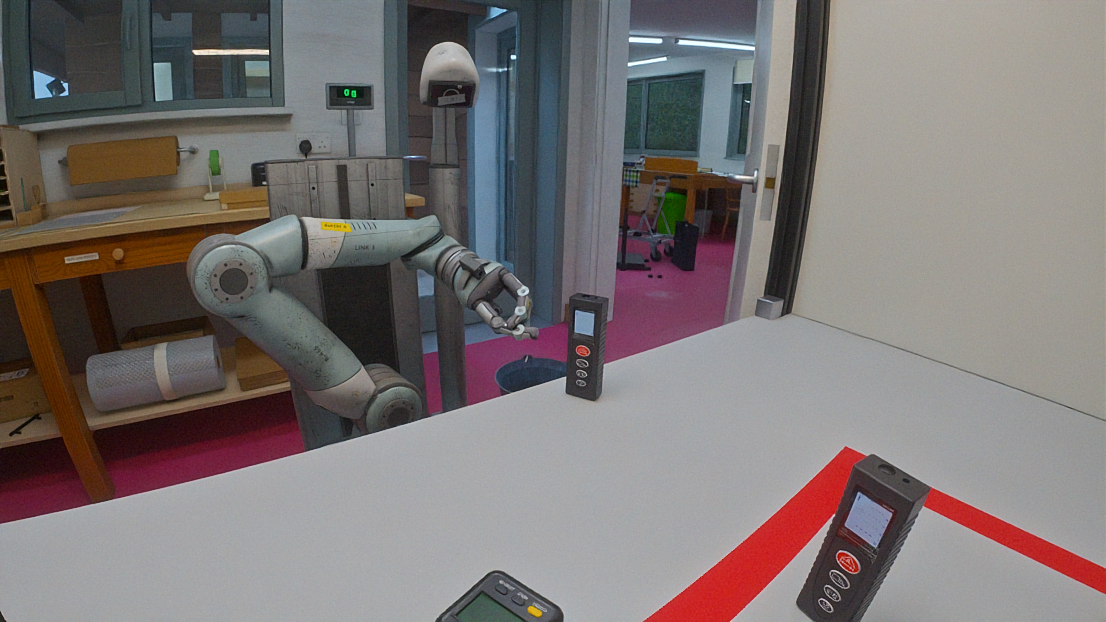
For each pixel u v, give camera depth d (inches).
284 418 68.65
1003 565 10.65
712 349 27.12
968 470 15.31
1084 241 17.79
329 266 21.91
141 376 48.00
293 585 10.70
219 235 18.93
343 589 10.83
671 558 12.44
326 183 27.58
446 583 11.39
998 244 21.69
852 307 29.91
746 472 16.19
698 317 121.43
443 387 33.99
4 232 37.57
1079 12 15.38
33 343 37.36
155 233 43.27
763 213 34.14
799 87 28.66
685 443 18.02
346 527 13.00
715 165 303.87
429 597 10.91
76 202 53.09
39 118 47.16
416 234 24.40
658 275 159.23
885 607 10.12
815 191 30.76
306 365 21.42
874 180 27.21
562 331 109.35
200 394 54.95
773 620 10.22
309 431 31.08
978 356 23.38
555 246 107.28
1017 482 14.19
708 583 11.52
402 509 13.99
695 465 16.65
